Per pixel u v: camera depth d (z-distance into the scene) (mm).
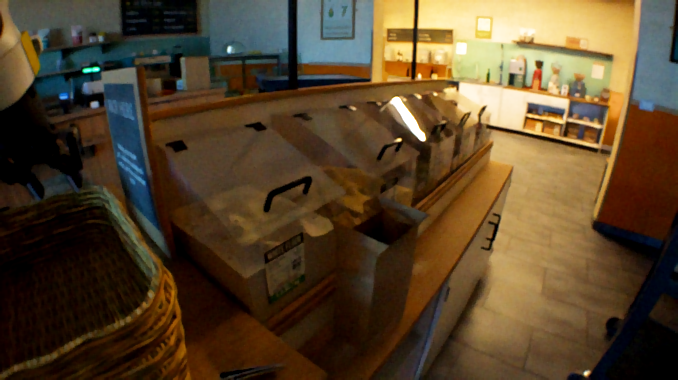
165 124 535
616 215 2000
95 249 403
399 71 7106
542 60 5037
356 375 468
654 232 1793
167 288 251
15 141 234
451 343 1274
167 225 493
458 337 1304
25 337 230
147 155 439
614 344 772
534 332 1272
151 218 519
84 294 312
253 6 3986
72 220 384
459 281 931
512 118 5275
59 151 310
